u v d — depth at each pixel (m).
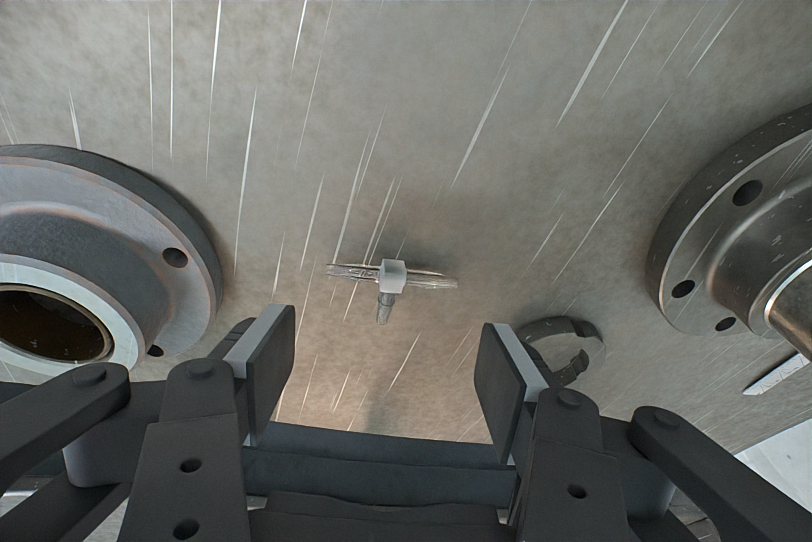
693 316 0.191
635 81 0.128
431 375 0.231
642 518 0.069
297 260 0.169
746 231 0.151
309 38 0.114
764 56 0.124
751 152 0.137
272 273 0.173
